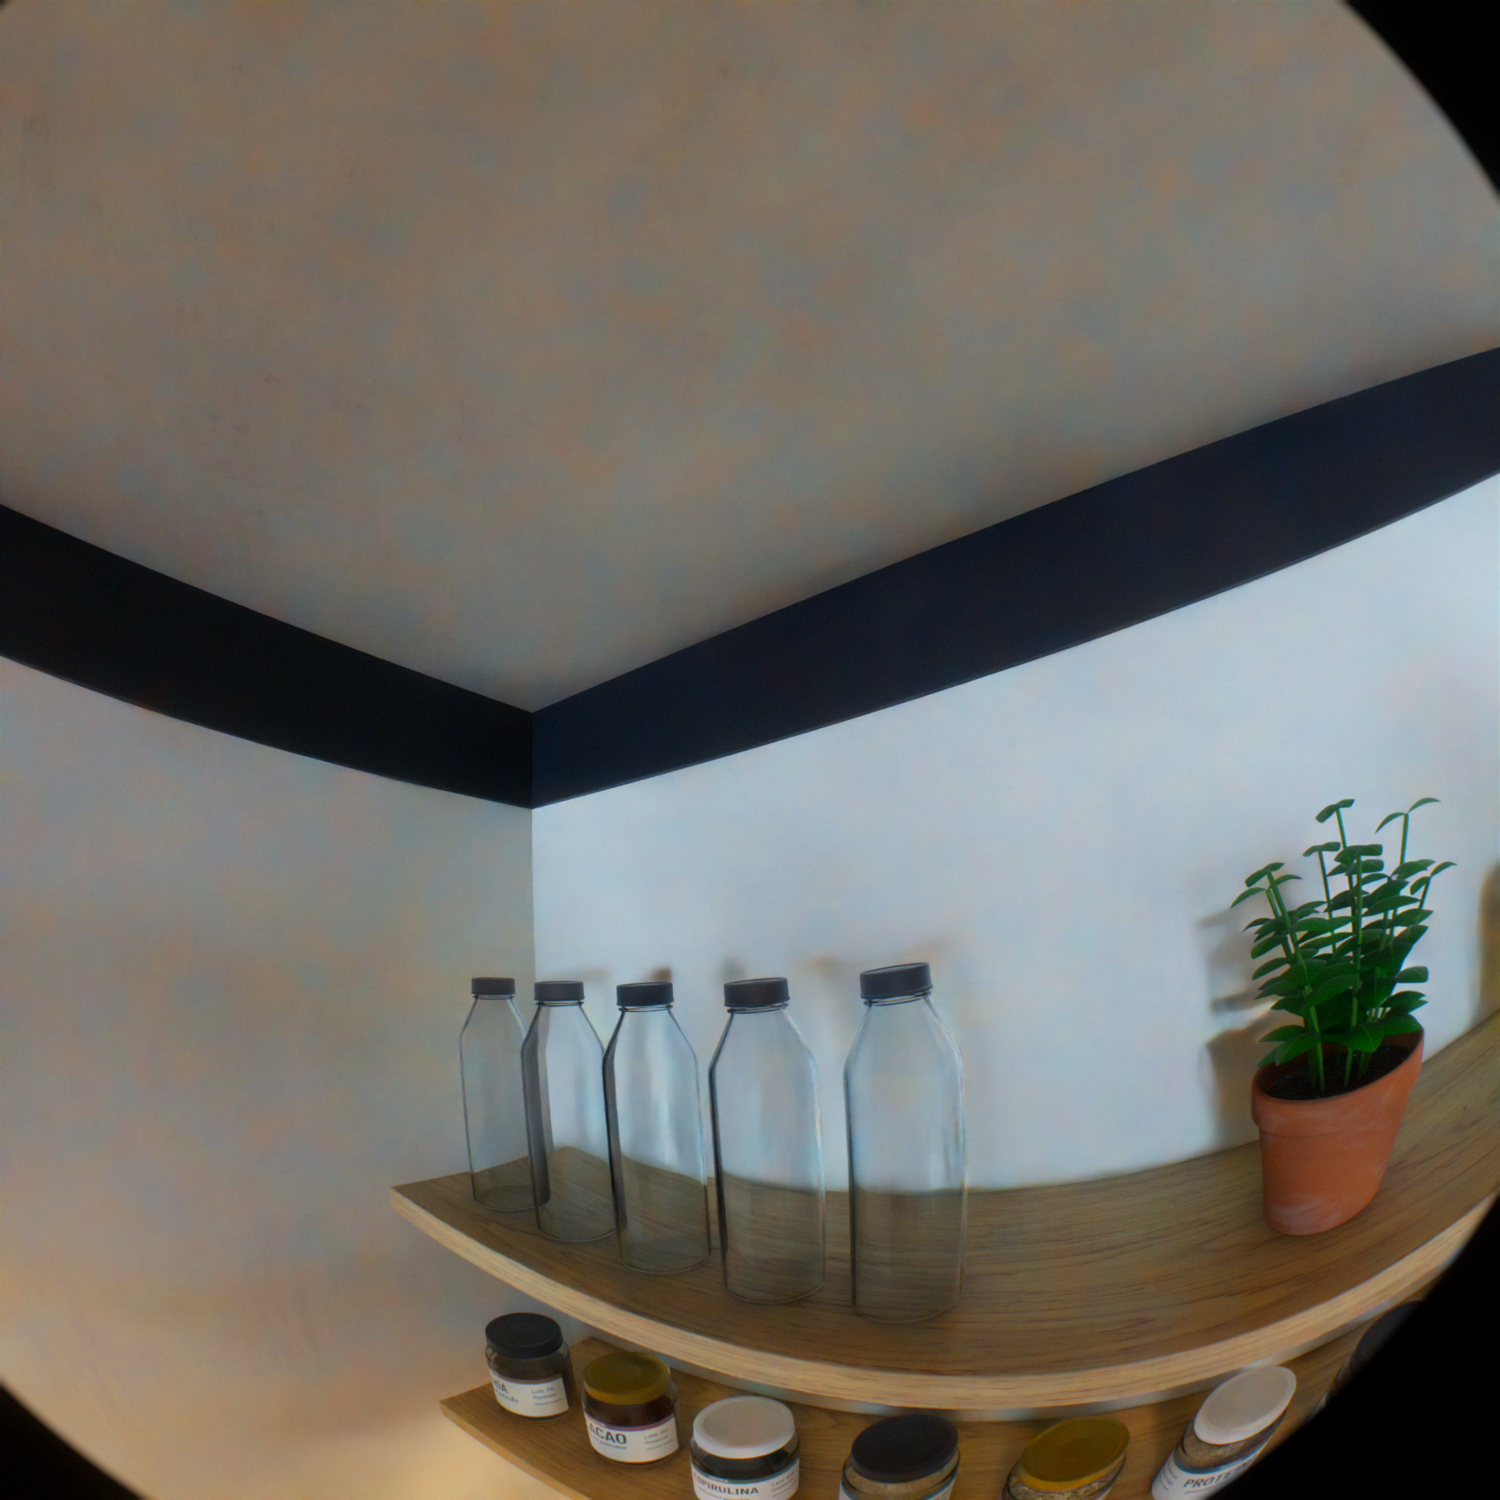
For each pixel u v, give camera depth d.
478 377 0.312
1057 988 0.341
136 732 0.377
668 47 0.146
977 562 0.466
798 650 0.556
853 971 0.444
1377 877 0.126
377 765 0.571
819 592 0.561
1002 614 0.441
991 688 0.443
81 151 0.090
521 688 0.713
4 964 0.212
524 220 0.224
